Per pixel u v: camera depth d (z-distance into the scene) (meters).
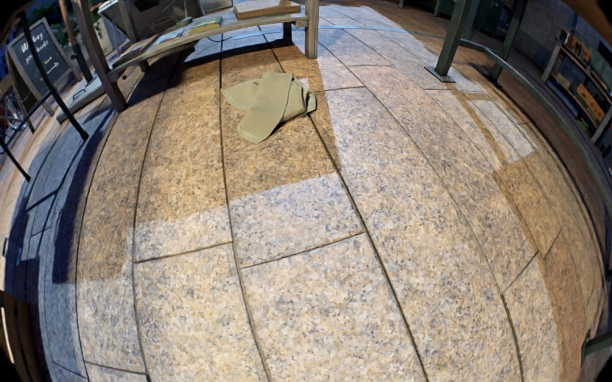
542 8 1.367
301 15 0.576
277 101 0.499
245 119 0.447
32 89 0.446
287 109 0.483
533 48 2.417
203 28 0.517
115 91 0.509
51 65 0.592
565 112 0.984
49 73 0.597
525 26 2.274
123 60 0.462
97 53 0.362
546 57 2.149
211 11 1.579
